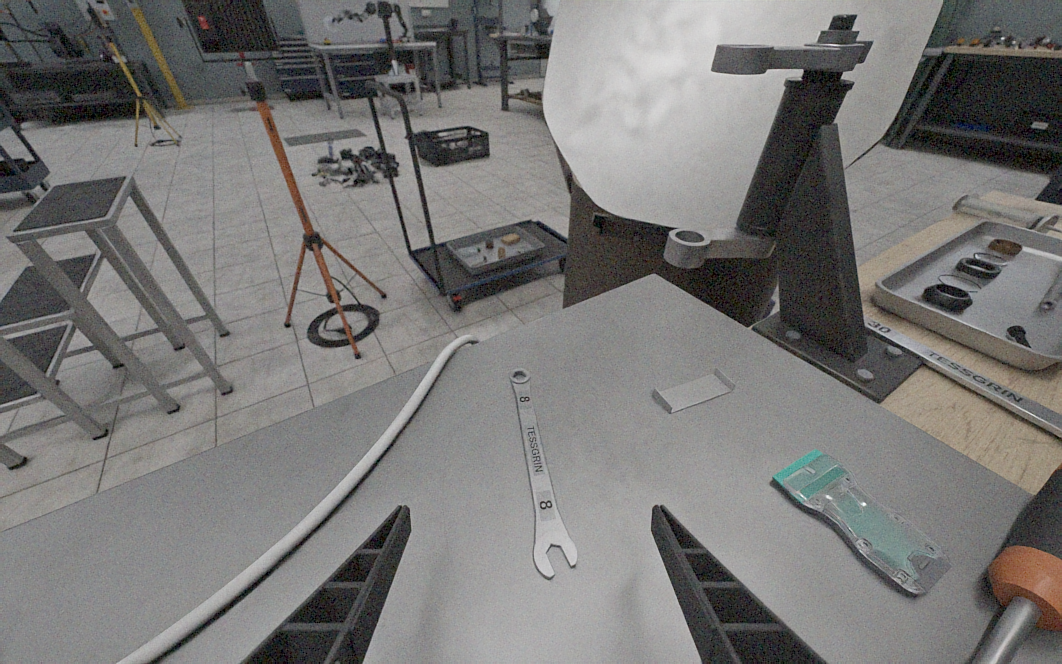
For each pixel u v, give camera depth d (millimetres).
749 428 245
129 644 161
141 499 209
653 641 162
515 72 8394
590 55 749
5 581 179
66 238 2448
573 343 309
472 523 199
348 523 199
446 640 162
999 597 168
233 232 2516
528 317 1809
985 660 146
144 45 5445
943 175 3416
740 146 672
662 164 726
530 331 320
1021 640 150
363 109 5806
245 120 5196
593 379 278
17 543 192
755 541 193
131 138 4435
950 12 3851
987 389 387
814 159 390
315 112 5625
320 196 3016
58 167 3590
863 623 167
